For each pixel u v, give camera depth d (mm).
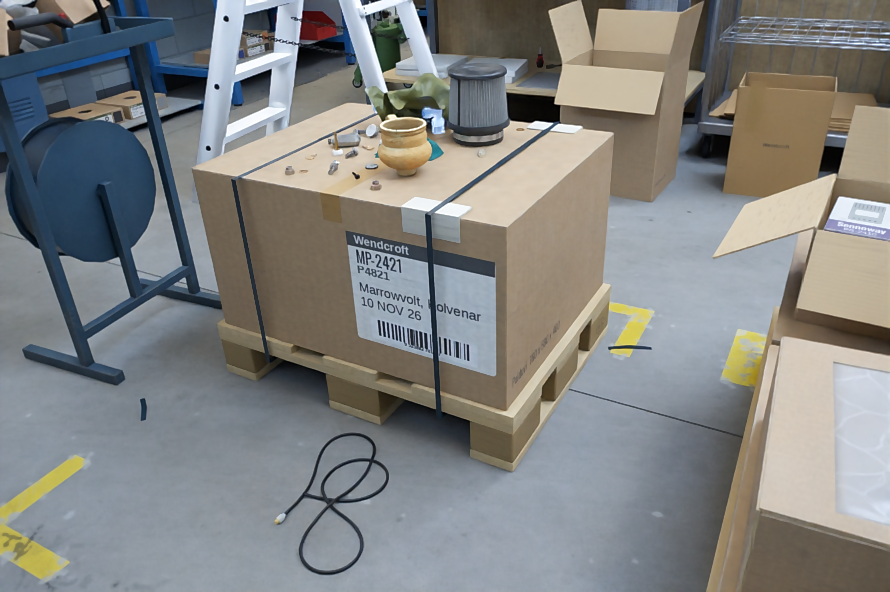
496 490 1441
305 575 1281
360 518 1392
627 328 1938
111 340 1998
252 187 1504
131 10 4237
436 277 1362
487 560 1293
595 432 1580
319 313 1577
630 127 2599
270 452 1568
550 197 1387
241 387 1781
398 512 1401
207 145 2738
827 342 1136
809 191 1283
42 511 1443
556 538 1329
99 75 4142
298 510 1417
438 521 1377
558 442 1557
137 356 1922
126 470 1538
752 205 1381
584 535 1333
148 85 1852
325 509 1402
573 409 1652
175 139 3653
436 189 1399
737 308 2004
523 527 1355
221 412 1697
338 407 1677
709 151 3044
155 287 1996
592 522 1359
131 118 3806
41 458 1583
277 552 1329
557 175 1437
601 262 1804
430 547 1324
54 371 1877
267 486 1478
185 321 2071
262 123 2931
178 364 1881
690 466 1476
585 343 1804
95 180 1795
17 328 2077
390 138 1414
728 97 3282
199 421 1672
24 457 1588
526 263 1350
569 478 1461
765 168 2626
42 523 1415
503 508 1399
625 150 2647
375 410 1614
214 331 2016
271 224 1526
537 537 1333
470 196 1360
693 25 2552
